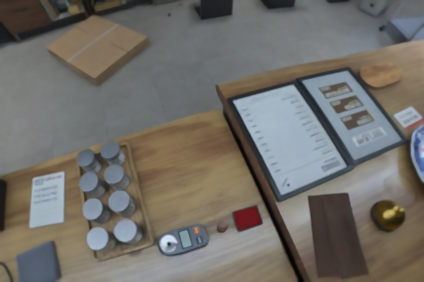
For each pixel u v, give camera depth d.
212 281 0.522
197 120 0.738
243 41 2.281
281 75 0.761
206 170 0.658
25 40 2.441
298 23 2.462
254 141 0.623
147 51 2.226
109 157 0.604
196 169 0.660
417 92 0.736
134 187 0.630
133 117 1.848
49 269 0.517
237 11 2.560
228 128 0.722
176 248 0.534
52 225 0.582
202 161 0.671
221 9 2.419
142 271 0.533
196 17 2.500
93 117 1.857
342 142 0.618
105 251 0.536
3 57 2.305
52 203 0.607
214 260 0.546
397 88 0.744
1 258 0.537
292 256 0.561
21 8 2.137
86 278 0.521
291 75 0.762
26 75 2.141
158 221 0.592
